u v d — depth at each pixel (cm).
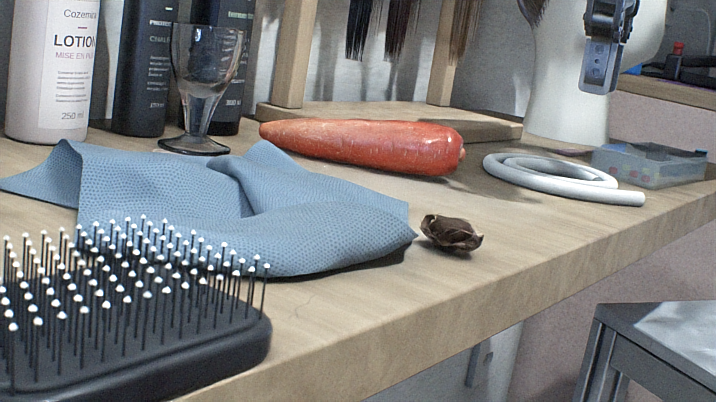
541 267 46.7
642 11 96.0
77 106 56.2
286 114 77.4
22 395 20.7
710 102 135.8
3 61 60.1
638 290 146.4
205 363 25.5
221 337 26.4
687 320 87.0
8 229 37.4
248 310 28.6
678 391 77.0
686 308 91.2
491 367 149.6
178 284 30.0
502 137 92.1
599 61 57.2
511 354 159.7
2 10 58.8
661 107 140.8
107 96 68.9
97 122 66.8
